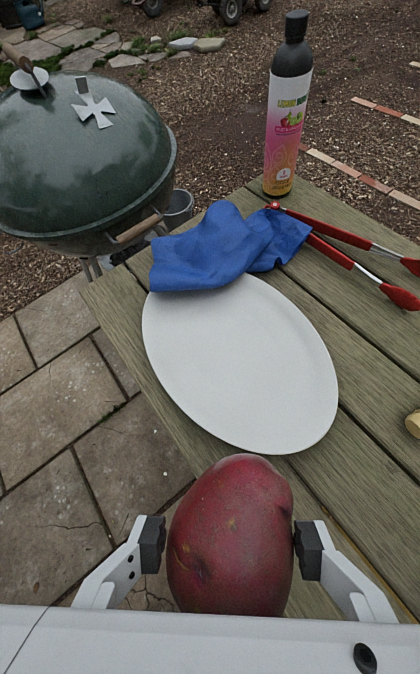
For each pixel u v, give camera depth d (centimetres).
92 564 89.8
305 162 173.5
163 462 101.6
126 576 11.2
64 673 7.1
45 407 117.2
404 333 32.1
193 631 8.0
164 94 241.6
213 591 10.9
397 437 27.2
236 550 11.4
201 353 33.4
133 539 12.0
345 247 39.1
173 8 350.6
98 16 371.2
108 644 7.7
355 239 37.1
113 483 100.4
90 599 9.5
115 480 100.8
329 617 21.9
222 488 13.5
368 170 162.2
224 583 10.9
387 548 23.5
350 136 179.7
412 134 174.9
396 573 22.7
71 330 134.5
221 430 27.5
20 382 124.4
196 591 11.2
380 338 32.2
